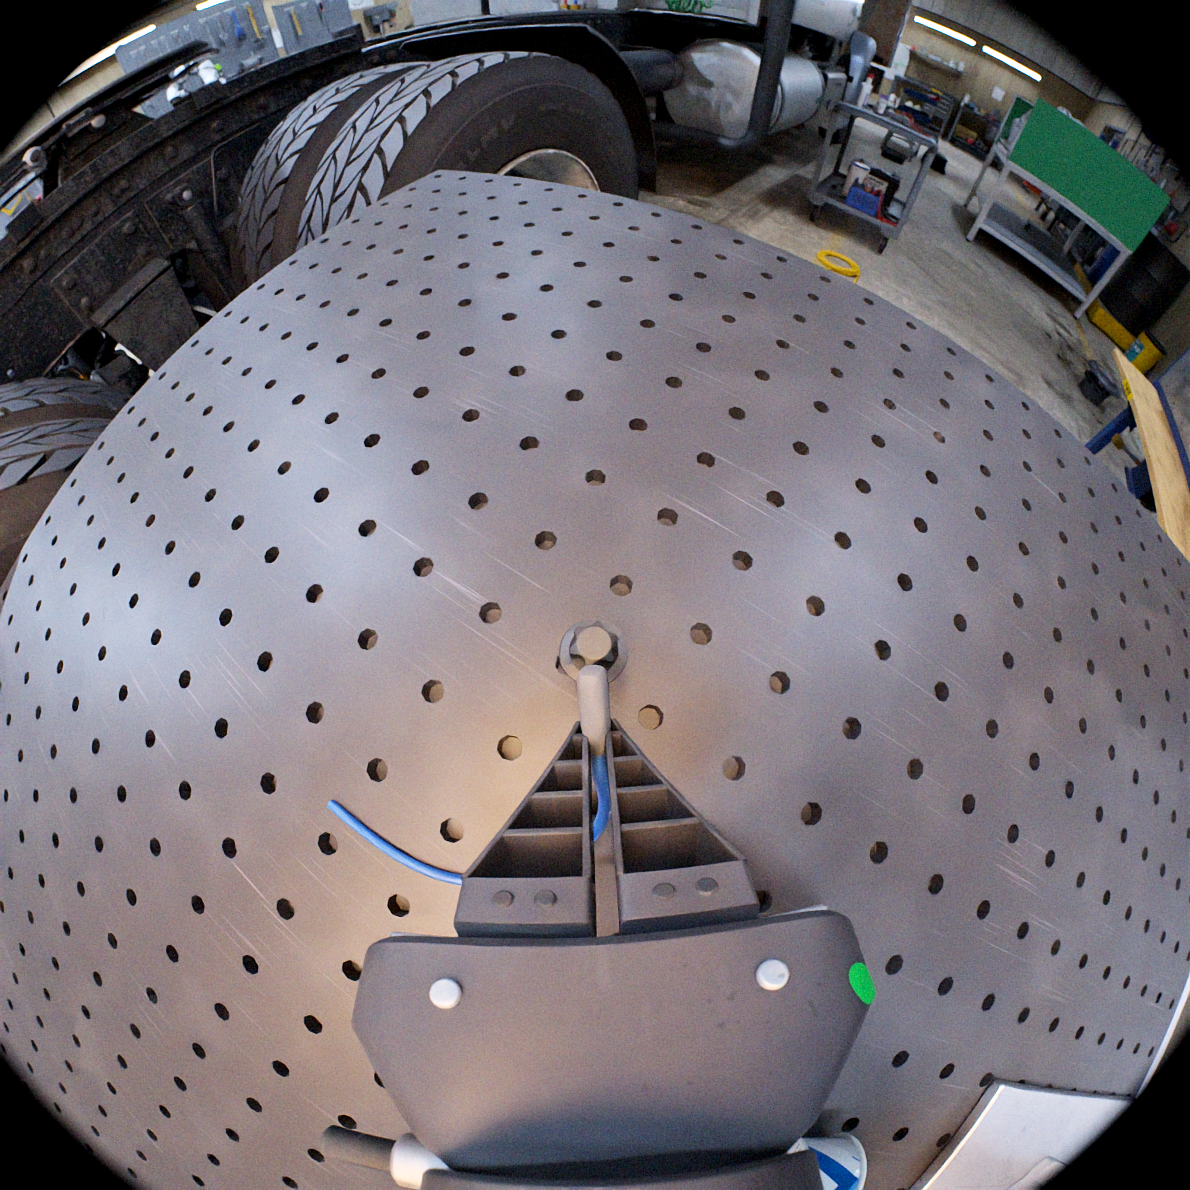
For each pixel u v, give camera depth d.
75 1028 0.126
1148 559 0.261
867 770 0.214
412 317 0.338
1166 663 0.223
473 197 0.432
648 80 1.199
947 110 3.935
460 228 0.399
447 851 0.204
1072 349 1.848
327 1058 0.157
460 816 0.210
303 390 0.312
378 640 0.241
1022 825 0.195
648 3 1.028
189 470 0.294
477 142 0.545
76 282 0.490
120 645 0.239
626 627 0.243
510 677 0.234
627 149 0.849
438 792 0.214
